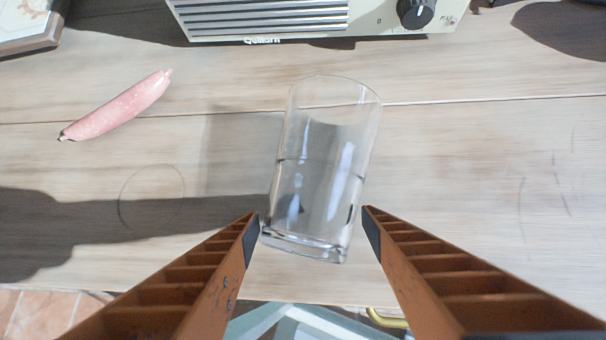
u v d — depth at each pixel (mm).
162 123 254
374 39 256
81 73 299
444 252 104
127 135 255
